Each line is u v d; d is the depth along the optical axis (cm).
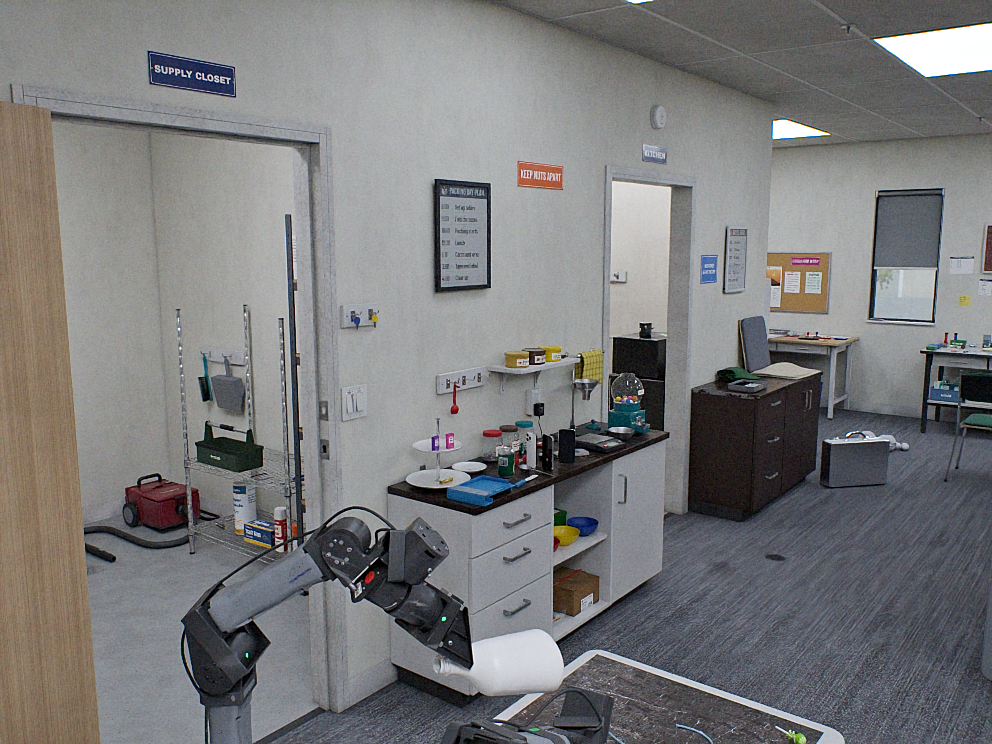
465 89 335.4
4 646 203.2
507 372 356.7
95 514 523.0
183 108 239.2
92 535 498.2
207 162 494.1
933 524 515.8
